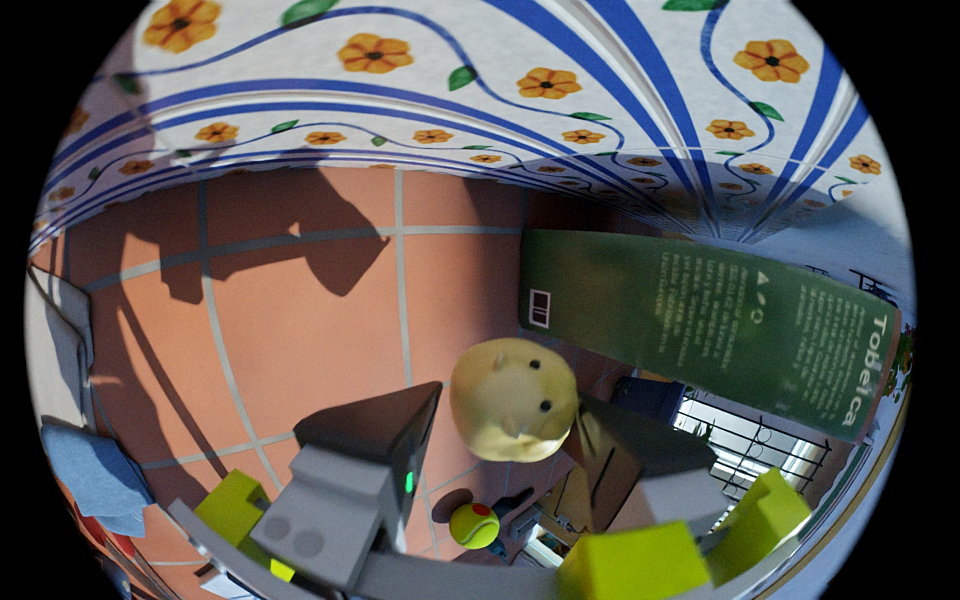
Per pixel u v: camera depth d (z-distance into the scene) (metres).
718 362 0.141
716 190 0.134
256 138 0.076
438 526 0.306
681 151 0.091
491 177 0.216
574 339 0.245
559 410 0.088
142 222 0.073
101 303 0.055
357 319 0.189
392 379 0.218
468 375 0.100
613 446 0.063
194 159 0.067
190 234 0.101
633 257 0.184
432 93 0.072
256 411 0.149
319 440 0.053
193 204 0.097
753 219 0.178
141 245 0.076
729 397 0.135
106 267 0.056
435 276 0.223
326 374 0.181
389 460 0.052
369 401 0.078
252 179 0.119
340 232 0.167
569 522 2.344
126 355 0.075
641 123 0.077
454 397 0.104
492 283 0.264
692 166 0.106
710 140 0.068
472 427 0.091
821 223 0.099
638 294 0.187
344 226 0.167
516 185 0.249
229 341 0.132
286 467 0.168
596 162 0.144
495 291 0.269
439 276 0.225
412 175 0.188
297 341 0.163
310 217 0.151
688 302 0.155
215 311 0.122
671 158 0.105
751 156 0.063
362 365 0.199
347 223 0.168
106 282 0.057
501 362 0.090
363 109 0.078
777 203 0.099
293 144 0.096
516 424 0.084
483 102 0.080
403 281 0.206
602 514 0.058
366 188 0.170
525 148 0.133
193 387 0.116
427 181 0.197
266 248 0.138
